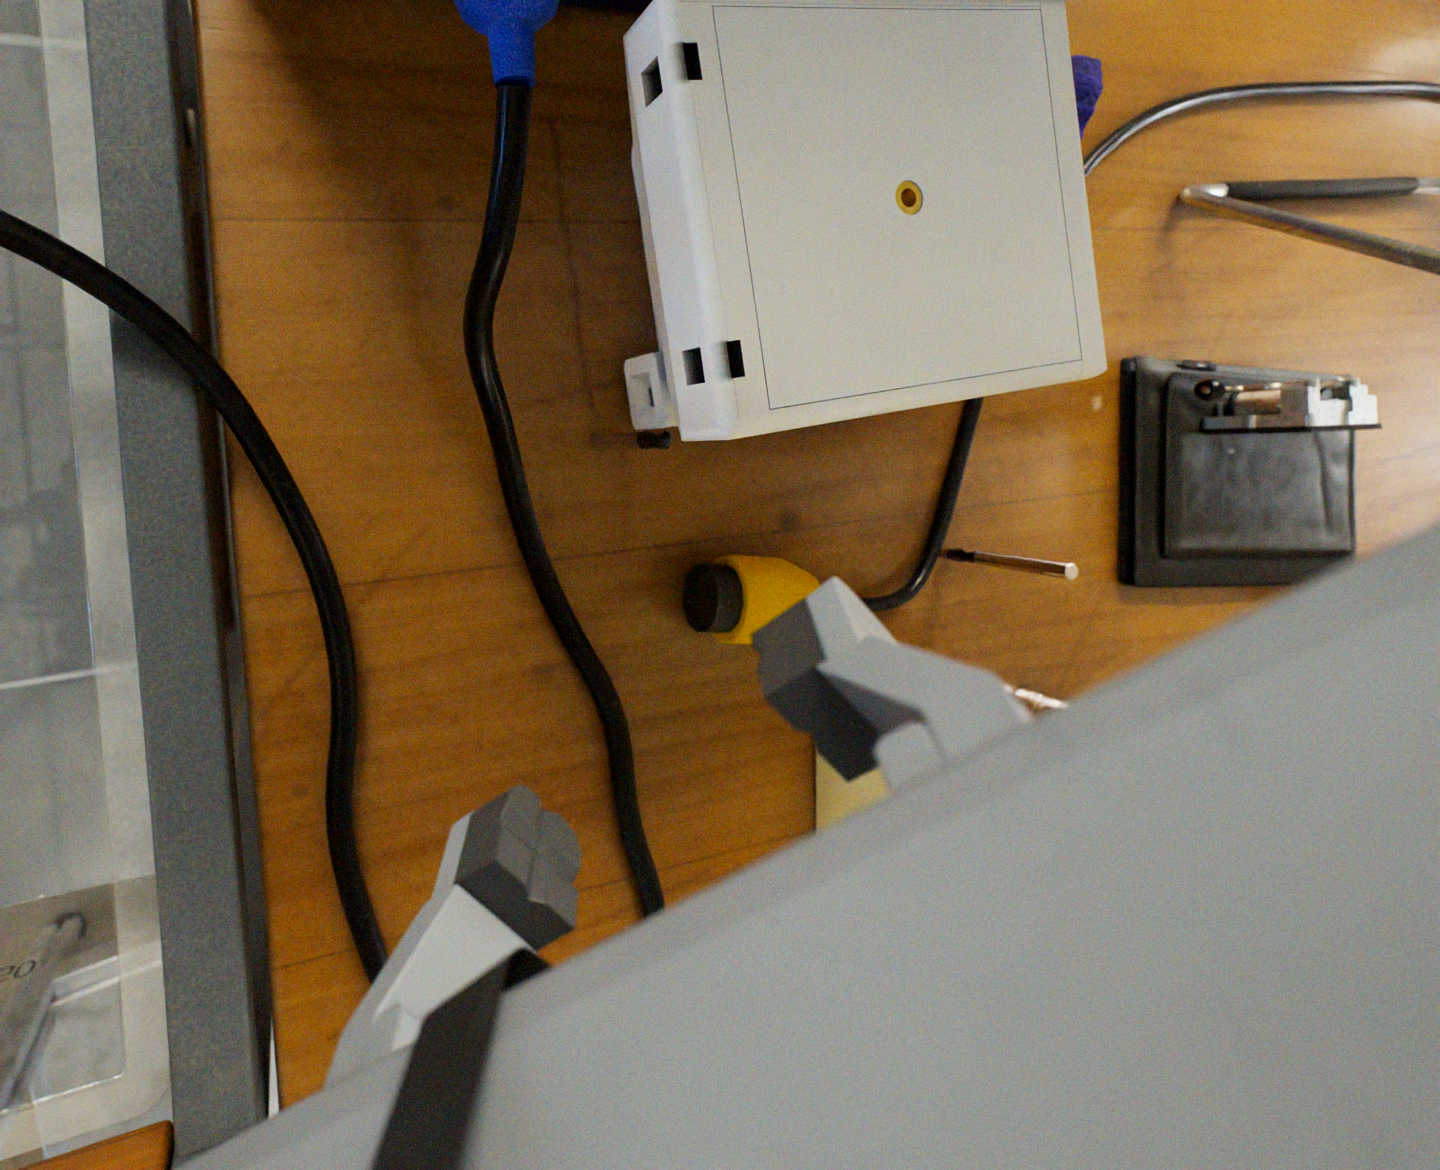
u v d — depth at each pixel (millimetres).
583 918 290
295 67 261
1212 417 360
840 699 98
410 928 119
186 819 233
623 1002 68
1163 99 379
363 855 267
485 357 238
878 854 60
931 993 50
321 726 263
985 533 347
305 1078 261
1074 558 362
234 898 237
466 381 278
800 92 197
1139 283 375
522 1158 64
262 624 258
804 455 319
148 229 231
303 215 262
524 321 284
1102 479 367
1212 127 389
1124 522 369
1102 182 368
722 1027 59
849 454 325
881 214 204
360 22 267
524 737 284
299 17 262
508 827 126
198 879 234
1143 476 363
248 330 257
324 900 263
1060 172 222
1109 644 368
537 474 286
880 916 57
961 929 52
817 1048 53
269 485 241
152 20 231
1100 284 367
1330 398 335
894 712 85
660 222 204
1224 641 54
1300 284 407
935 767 72
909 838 59
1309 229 327
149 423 231
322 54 264
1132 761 52
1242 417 349
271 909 258
